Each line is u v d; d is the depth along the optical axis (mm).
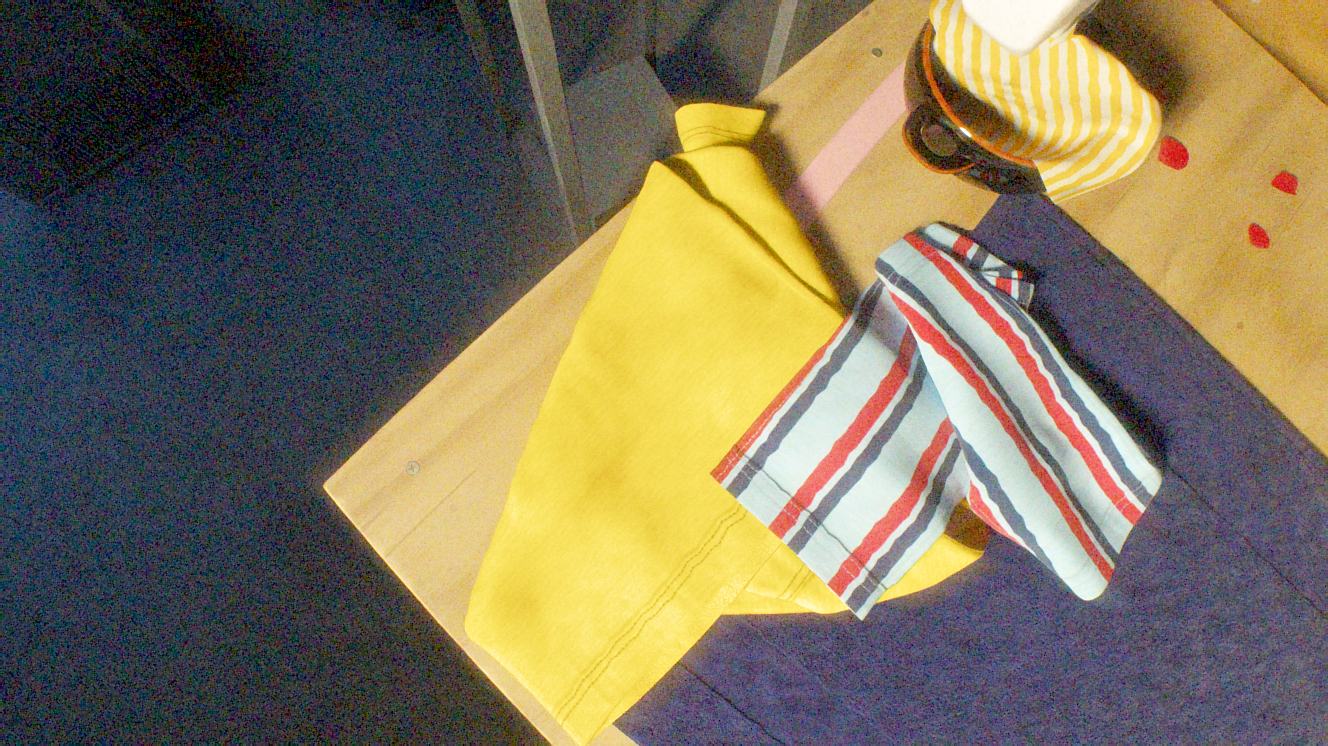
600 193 1096
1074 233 399
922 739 345
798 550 348
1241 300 399
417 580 359
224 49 1419
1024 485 344
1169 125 421
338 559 1227
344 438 1267
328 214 1348
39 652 1176
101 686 1169
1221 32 438
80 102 1180
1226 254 404
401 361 1296
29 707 1157
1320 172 419
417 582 359
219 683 1179
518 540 344
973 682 351
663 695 348
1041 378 370
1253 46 437
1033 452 353
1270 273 403
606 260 393
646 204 372
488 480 369
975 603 359
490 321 1313
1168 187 412
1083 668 353
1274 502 371
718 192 376
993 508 346
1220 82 429
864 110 414
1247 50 436
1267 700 350
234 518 1235
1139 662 354
